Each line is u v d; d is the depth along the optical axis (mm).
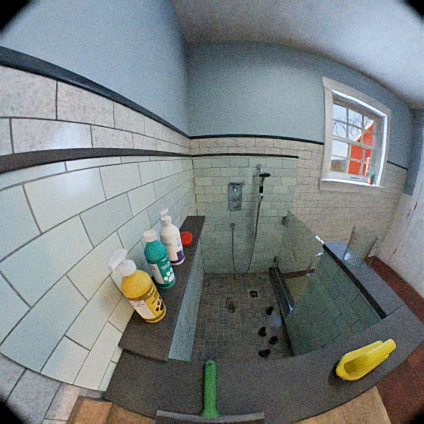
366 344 137
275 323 893
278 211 1168
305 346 535
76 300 133
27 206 77
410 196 805
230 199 1135
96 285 185
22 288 55
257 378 155
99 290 189
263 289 1253
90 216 192
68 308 114
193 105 848
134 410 77
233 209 1171
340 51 402
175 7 249
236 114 869
